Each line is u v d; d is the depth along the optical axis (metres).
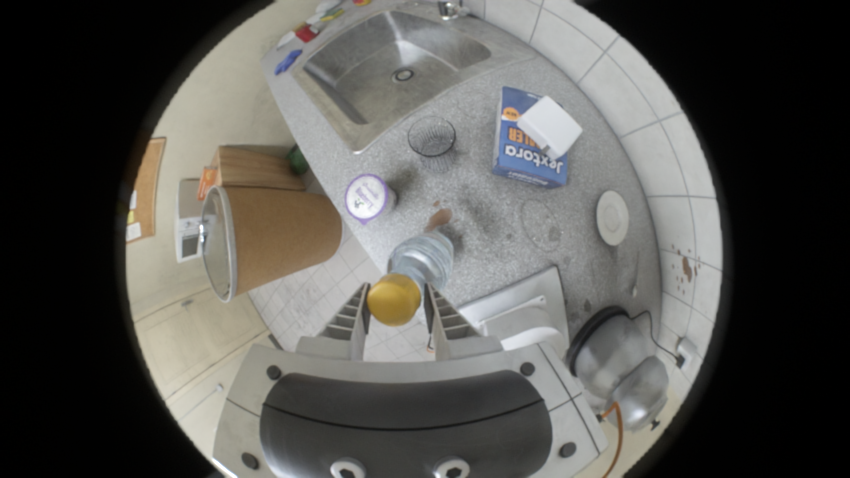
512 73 0.222
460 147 0.279
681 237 0.111
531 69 0.208
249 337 1.476
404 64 0.389
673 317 0.156
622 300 0.263
